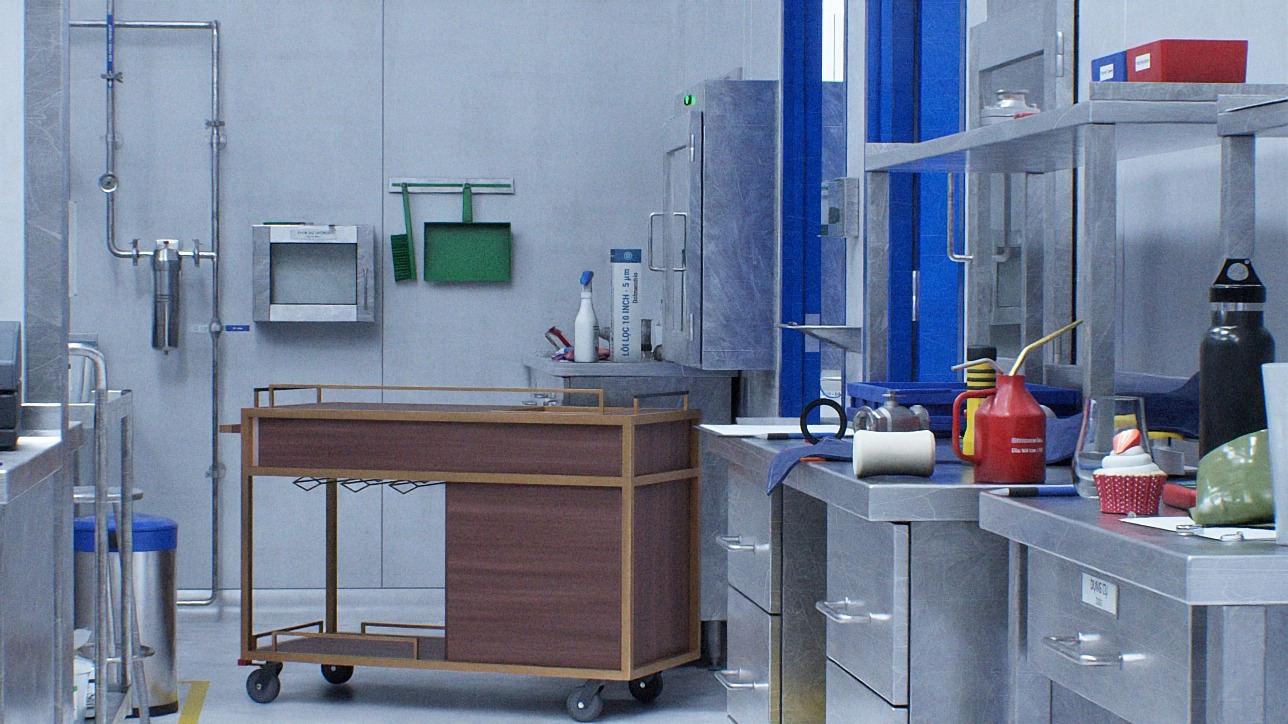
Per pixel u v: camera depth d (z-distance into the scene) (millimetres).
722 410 8981
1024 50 5140
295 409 8175
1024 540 3047
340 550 10396
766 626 4351
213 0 10307
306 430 8191
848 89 7096
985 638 3380
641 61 10455
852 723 3633
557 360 9206
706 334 8205
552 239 10441
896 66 6832
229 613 10353
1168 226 4380
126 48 10282
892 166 4572
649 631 8039
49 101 4258
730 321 8211
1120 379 4345
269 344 10355
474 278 10367
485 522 8010
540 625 7960
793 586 4329
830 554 3795
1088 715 3394
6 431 3947
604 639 7897
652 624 8059
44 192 4260
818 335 7090
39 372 4266
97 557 6123
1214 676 2496
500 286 10427
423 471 8056
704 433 8978
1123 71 3577
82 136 10275
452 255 10363
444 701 8323
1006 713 3384
